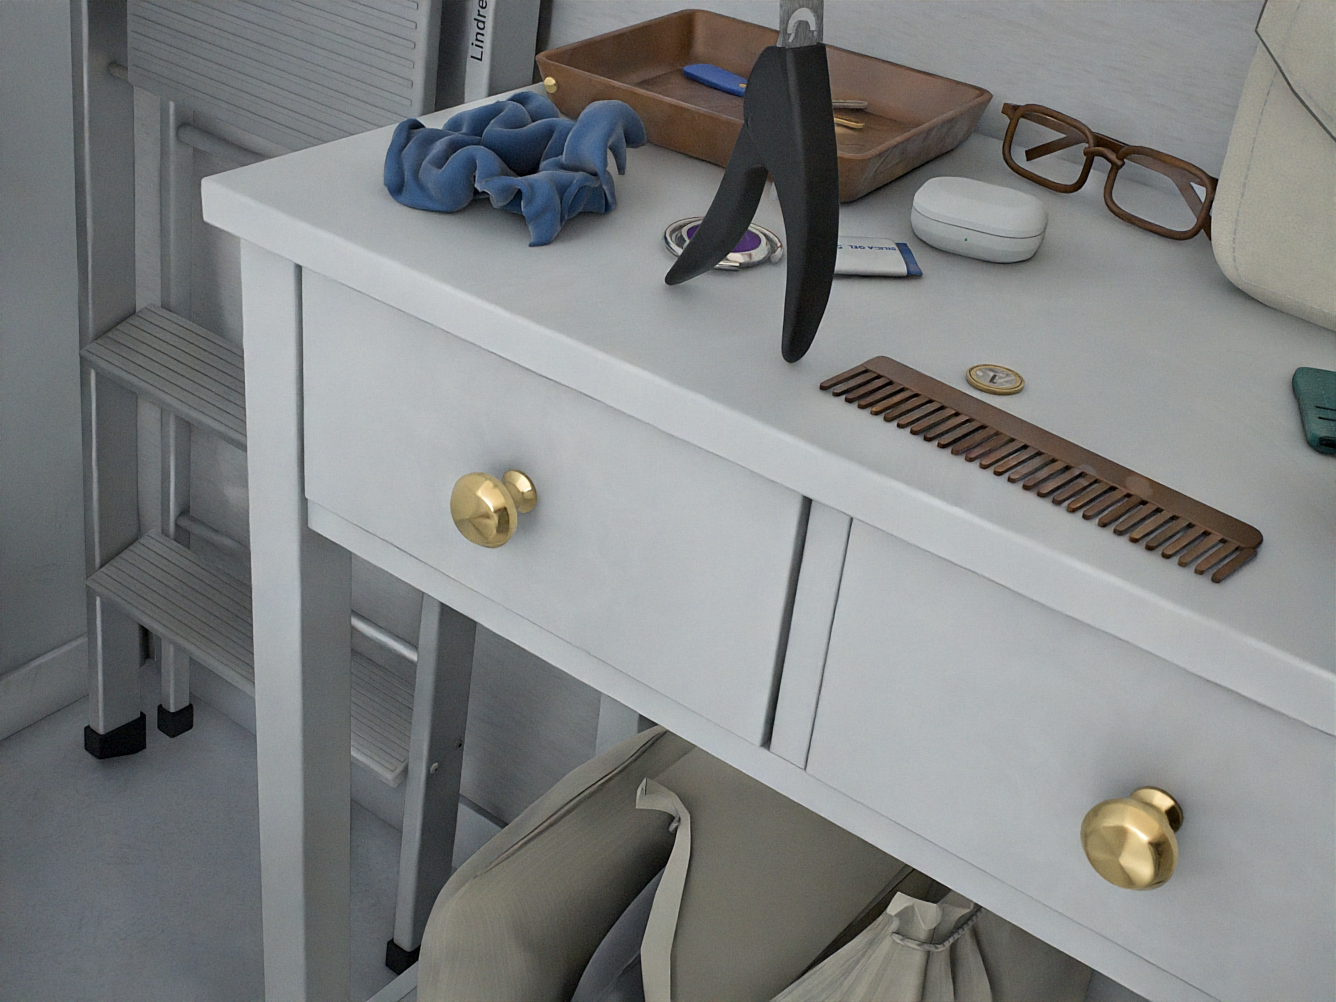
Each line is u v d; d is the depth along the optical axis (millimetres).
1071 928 642
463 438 746
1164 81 881
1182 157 890
